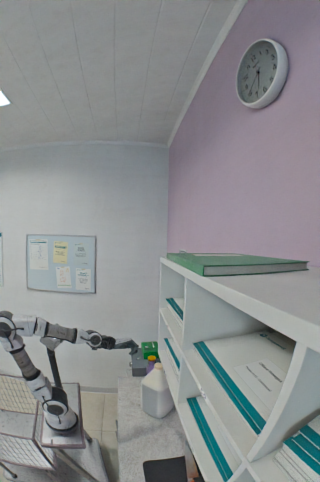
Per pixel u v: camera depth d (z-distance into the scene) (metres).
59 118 1.283
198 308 0.342
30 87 0.837
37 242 1.648
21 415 0.711
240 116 0.582
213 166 0.845
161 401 0.720
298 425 0.088
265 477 0.054
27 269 1.623
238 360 0.255
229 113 0.657
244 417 0.135
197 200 1.063
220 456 0.159
